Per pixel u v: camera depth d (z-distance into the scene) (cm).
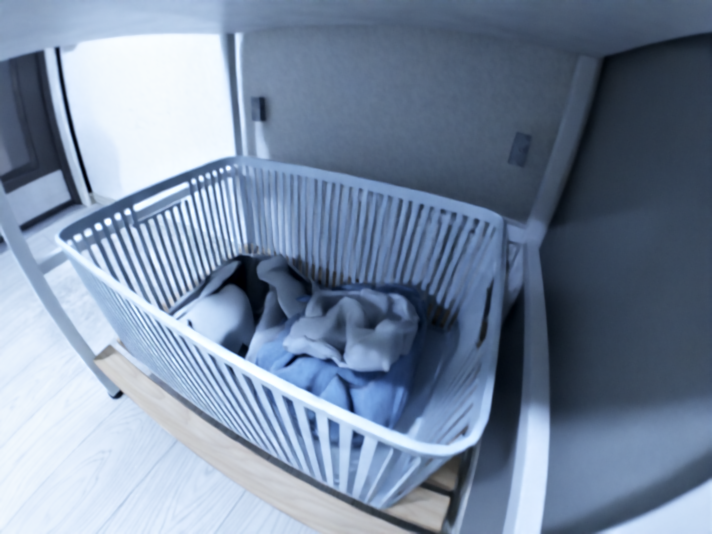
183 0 20.1
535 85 36.5
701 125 11.2
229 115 56.0
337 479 32.7
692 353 10.0
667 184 15.1
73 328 37.5
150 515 33.2
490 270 34.0
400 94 45.8
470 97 41.6
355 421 15.2
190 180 47.1
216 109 62.4
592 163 31.4
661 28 10.7
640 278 16.9
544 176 40.3
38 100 82.2
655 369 12.6
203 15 28.1
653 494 8.6
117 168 94.9
